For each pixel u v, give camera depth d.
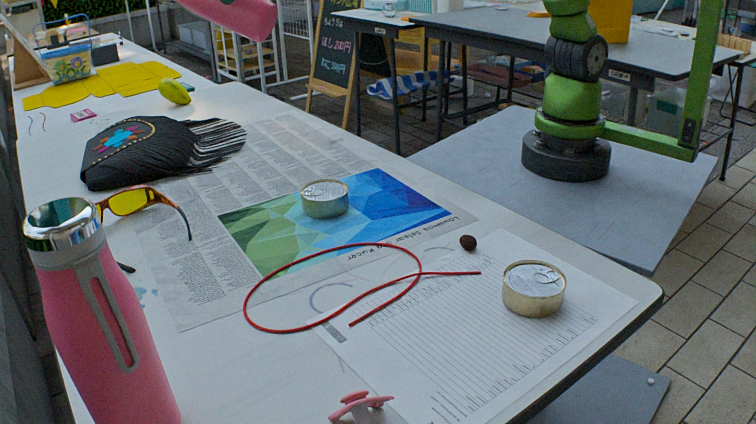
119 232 0.738
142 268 0.655
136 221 0.763
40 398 1.217
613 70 1.556
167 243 0.705
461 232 0.697
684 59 1.538
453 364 0.491
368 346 0.519
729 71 3.113
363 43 3.273
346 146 0.971
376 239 0.691
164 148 0.906
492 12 2.324
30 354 1.345
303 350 0.519
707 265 1.781
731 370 1.330
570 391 1.329
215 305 0.585
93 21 5.579
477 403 0.447
